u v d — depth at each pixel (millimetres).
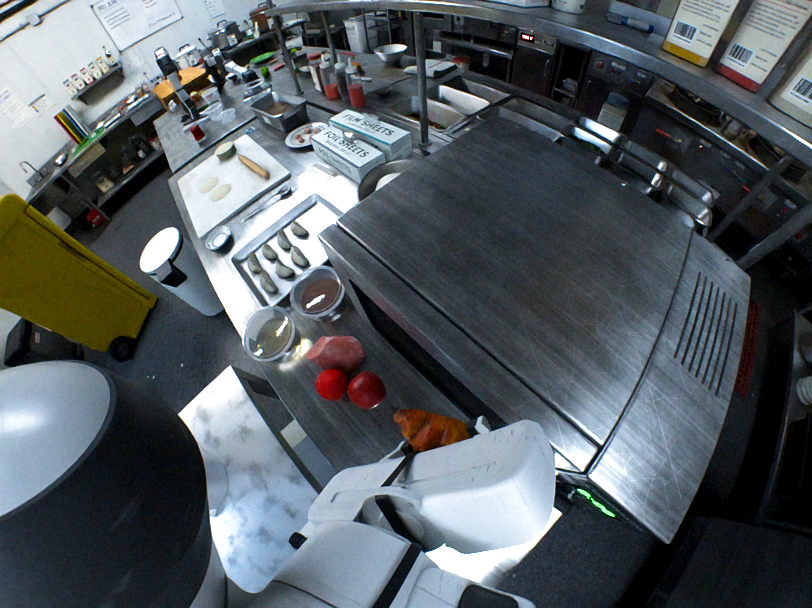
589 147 690
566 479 239
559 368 237
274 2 2827
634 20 368
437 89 1176
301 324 627
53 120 1773
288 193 861
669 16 341
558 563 865
